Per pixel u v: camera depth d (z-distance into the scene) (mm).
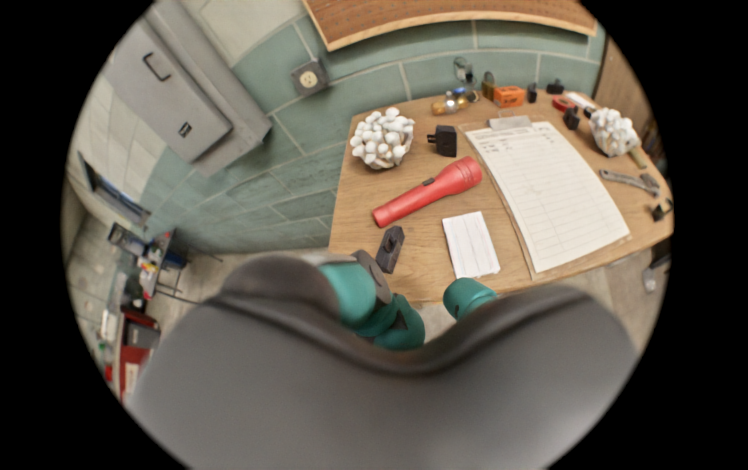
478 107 339
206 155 478
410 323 67
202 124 349
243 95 385
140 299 2517
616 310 393
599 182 152
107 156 419
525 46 229
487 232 201
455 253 205
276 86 401
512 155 242
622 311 359
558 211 173
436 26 257
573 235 150
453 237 215
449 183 227
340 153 629
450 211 243
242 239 1409
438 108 341
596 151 175
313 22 261
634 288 349
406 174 305
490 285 178
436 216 247
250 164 666
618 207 124
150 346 1412
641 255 376
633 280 374
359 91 430
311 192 833
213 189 806
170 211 1039
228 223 1155
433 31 269
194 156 444
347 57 345
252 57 313
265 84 391
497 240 199
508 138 262
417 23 244
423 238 238
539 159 219
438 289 199
